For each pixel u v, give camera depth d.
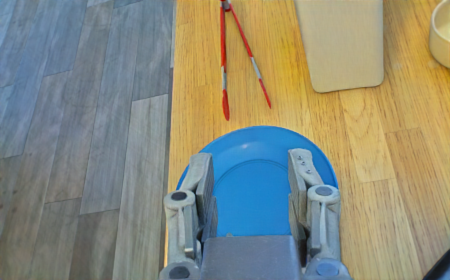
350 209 0.507
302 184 0.225
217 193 0.539
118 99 2.052
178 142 0.634
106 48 2.278
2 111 2.262
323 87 0.589
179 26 0.768
